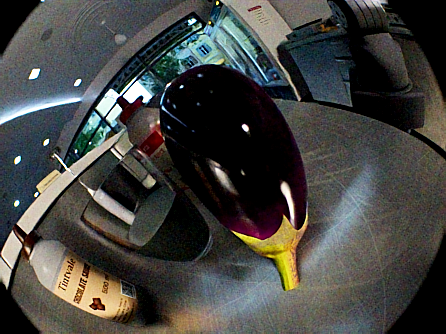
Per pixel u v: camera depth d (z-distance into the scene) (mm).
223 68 72
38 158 2018
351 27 95
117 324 101
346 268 52
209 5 2013
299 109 209
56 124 2019
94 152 315
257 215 70
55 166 2982
